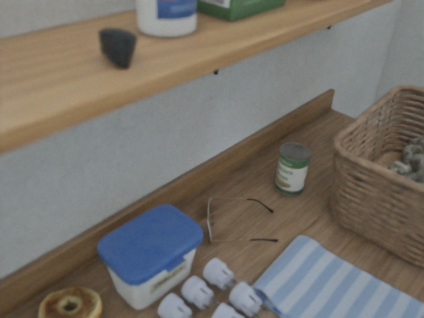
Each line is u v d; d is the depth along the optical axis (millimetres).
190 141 942
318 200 1023
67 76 456
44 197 703
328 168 1136
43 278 751
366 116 980
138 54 518
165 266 699
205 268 784
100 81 450
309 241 881
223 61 545
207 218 951
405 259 872
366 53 1511
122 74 468
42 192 696
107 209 831
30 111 390
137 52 523
